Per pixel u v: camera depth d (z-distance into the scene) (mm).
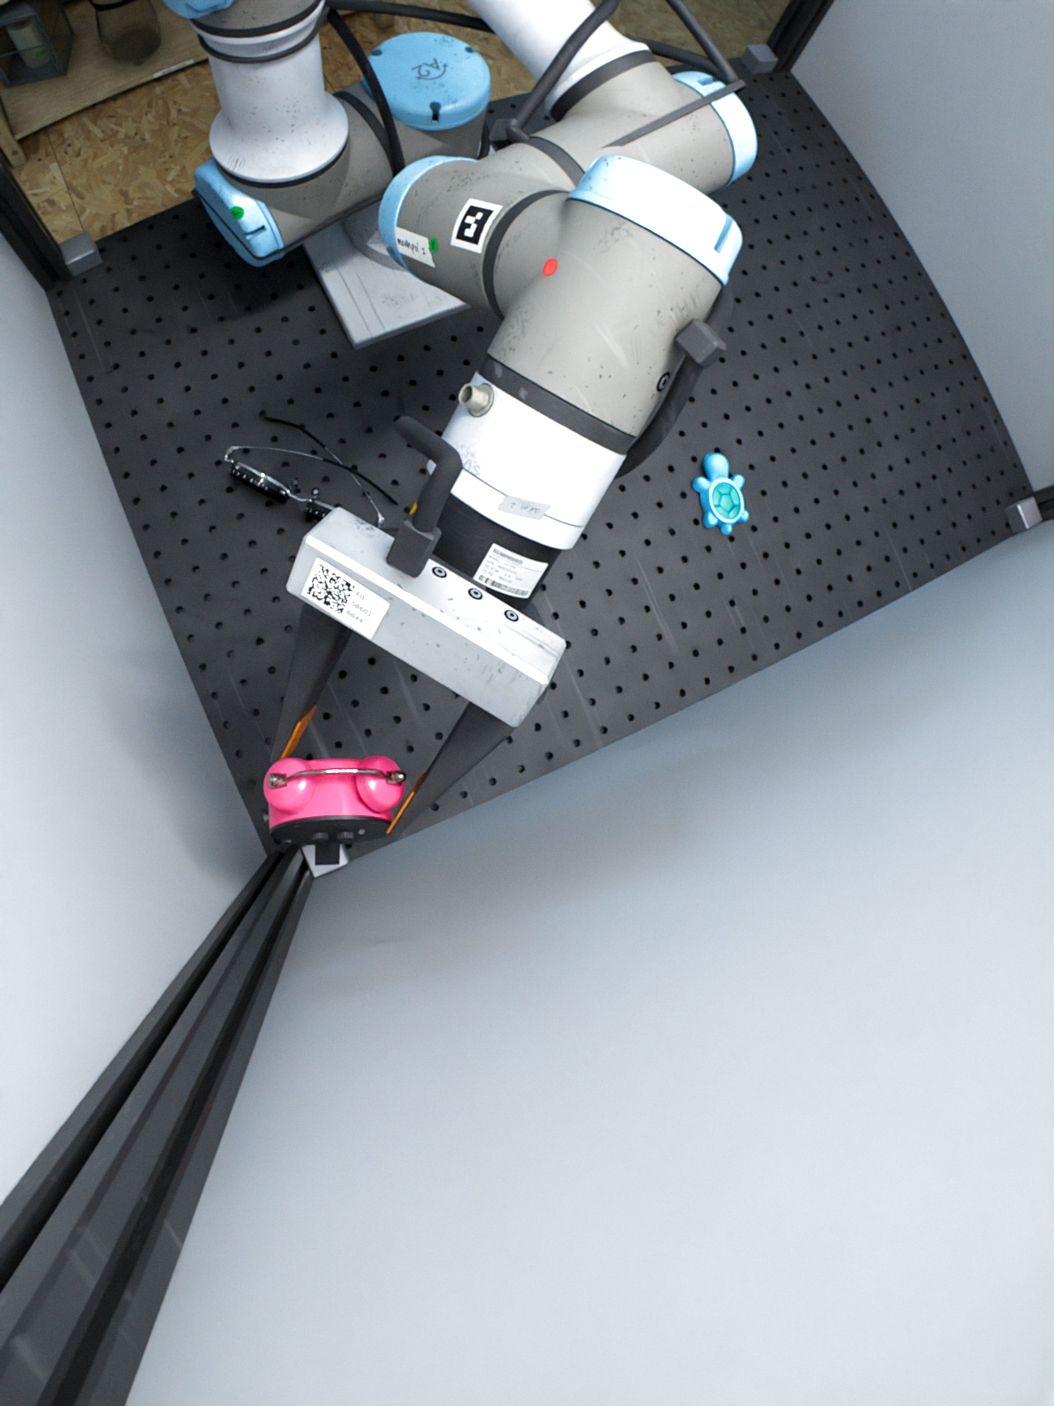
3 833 254
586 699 697
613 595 700
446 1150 178
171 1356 126
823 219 712
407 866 563
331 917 501
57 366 647
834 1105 126
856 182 714
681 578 700
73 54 1426
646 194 242
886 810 249
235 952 352
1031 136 470
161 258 713
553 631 699
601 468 292
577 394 274
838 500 702
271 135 446
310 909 554
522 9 308
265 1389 110
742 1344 83
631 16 1526
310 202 511
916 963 154
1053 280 542
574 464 286
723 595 699
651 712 696
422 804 368
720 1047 168
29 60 1387
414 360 708
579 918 305
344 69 1521
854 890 208
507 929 332
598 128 310
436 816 695
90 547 532
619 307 259
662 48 318
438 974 313
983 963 138
